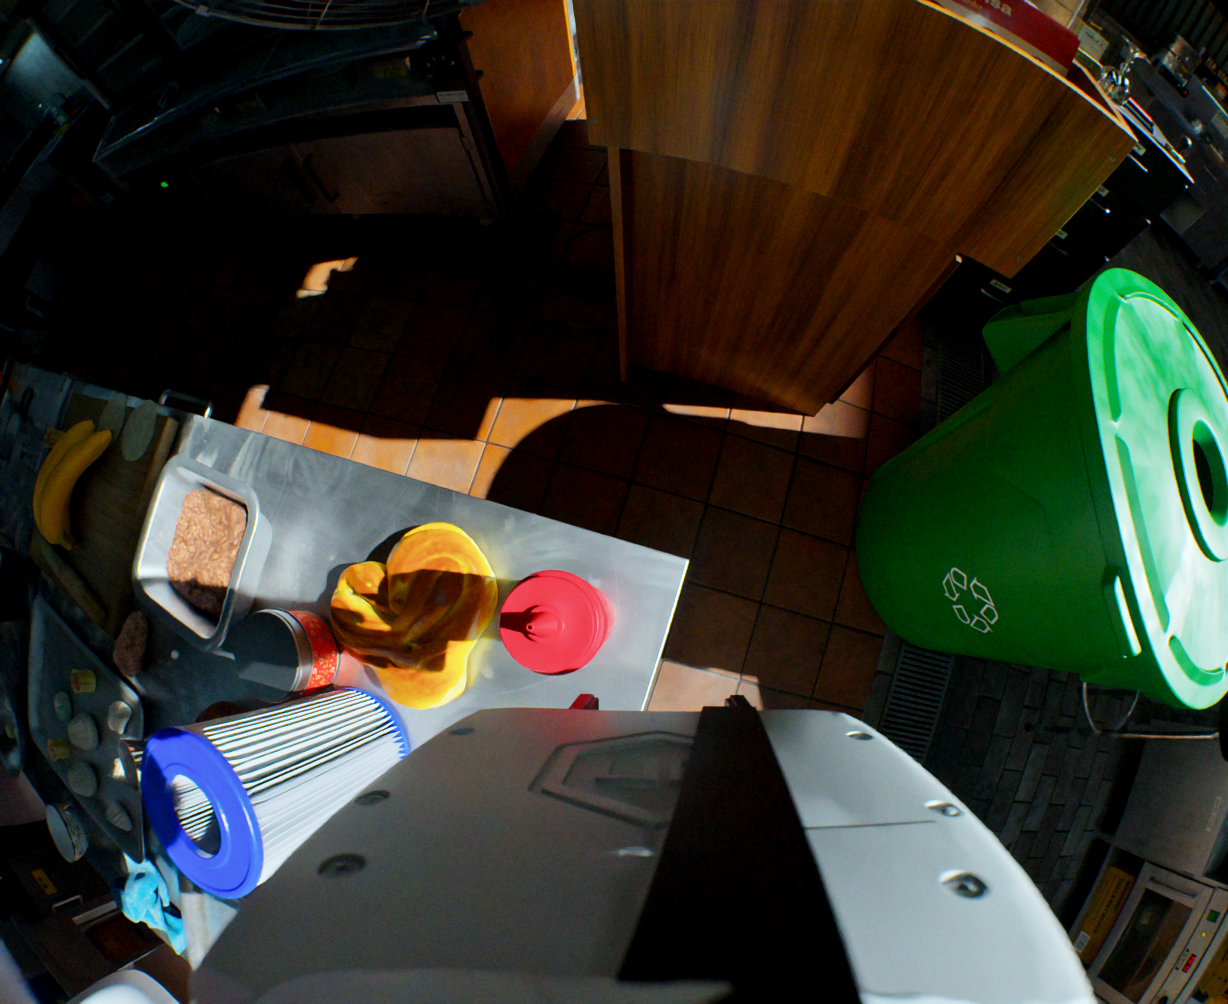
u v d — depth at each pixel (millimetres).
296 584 412
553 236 1404
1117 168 392
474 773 71
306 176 1185
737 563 1196
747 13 251
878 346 846
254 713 264
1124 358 348
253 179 1195
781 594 1174
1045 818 959
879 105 293
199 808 219
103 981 100
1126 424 337
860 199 422
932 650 1108
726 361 1128
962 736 1058
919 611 904
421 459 1313
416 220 1473
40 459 489
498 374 1337
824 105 323
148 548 374
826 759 71
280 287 1489
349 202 1320
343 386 1379
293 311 1459
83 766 382
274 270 1512
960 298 1068
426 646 346
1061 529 434
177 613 360
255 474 436
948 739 1062
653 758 79
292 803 221
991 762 1030
